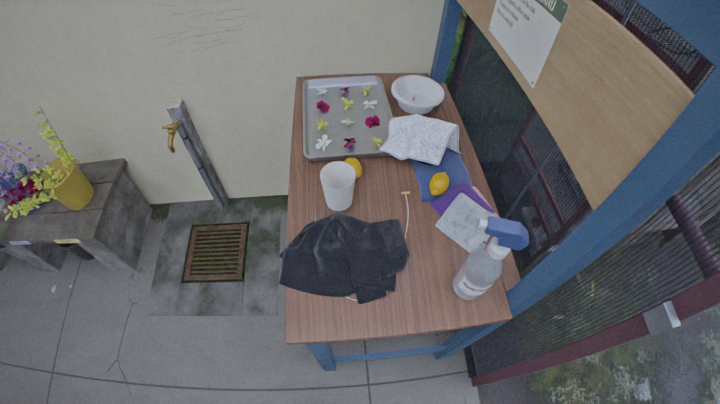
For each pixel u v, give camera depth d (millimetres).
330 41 1037
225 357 1249
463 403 1163
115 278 1417
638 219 348
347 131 953
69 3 744
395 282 686
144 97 1110
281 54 1058
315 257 715
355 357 1095
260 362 1247
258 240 1570
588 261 455
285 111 1271
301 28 985
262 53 1044
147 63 995
